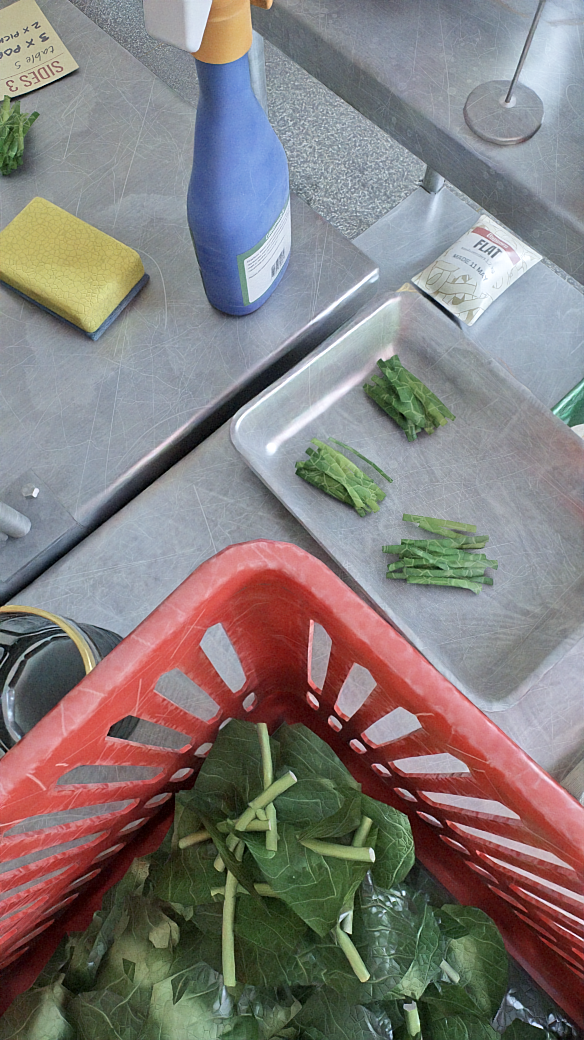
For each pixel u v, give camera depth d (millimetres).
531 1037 248
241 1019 235
